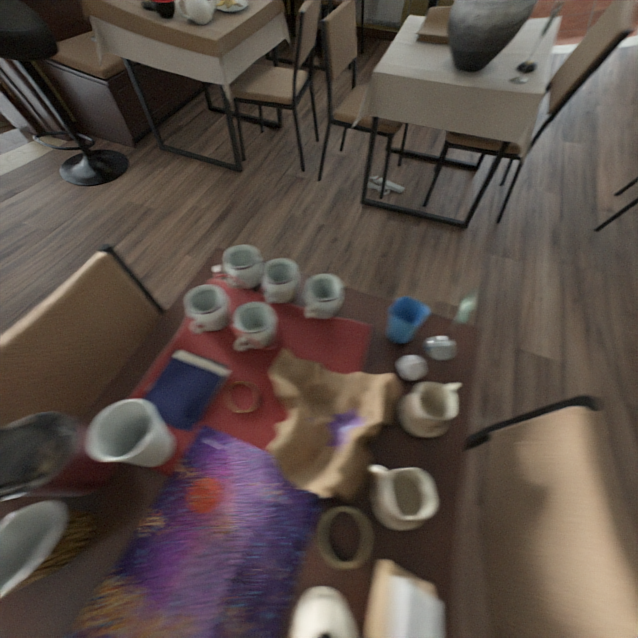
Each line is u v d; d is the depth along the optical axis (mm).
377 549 560
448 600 534
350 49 1954
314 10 1911
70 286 732
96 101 2332
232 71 1922
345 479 541
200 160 2447
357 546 562
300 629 420
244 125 2749
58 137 2548
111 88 2234
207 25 1853
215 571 543
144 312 913
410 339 784
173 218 2105
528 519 608
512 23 1418
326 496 555
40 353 699
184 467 622
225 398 696
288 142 2620
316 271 1880
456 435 664
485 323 1700
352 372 733
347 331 792
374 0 3511
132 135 2456
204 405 681
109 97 2264
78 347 765
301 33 1791
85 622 528
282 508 588
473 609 1113
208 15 1832
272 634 511
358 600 528
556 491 576
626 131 2683
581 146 2607
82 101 2381
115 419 567
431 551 561
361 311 826
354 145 2612
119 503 593
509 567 617
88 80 2233
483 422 1421
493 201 2247
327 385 699
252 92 2091
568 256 1971
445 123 1654
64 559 543
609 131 2699
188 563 548
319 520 580
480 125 1609
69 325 737
